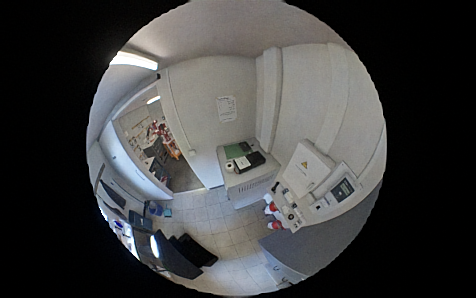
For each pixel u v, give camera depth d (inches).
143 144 69.51
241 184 27.32
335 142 10.30
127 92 10.08
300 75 13.04
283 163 30.55
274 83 20.03
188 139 36.48
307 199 18.43
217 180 62.98
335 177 9.87
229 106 34.50
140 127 64.93
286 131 25.49
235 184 26.37
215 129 38.72
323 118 12.18
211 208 54.23
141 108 64.04
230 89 30.34
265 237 32.35
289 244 11.44
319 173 12.39
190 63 18.85
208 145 42.35
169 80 19.34
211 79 25.60
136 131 56.90
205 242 31.32
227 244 31.53
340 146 9.08
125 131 37.27
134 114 50.97
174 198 57.54
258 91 32.96
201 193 64.55
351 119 5.23
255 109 39.43
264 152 37.49
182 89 23.79
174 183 70.70
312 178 14.33
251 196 41.25
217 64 22.55
